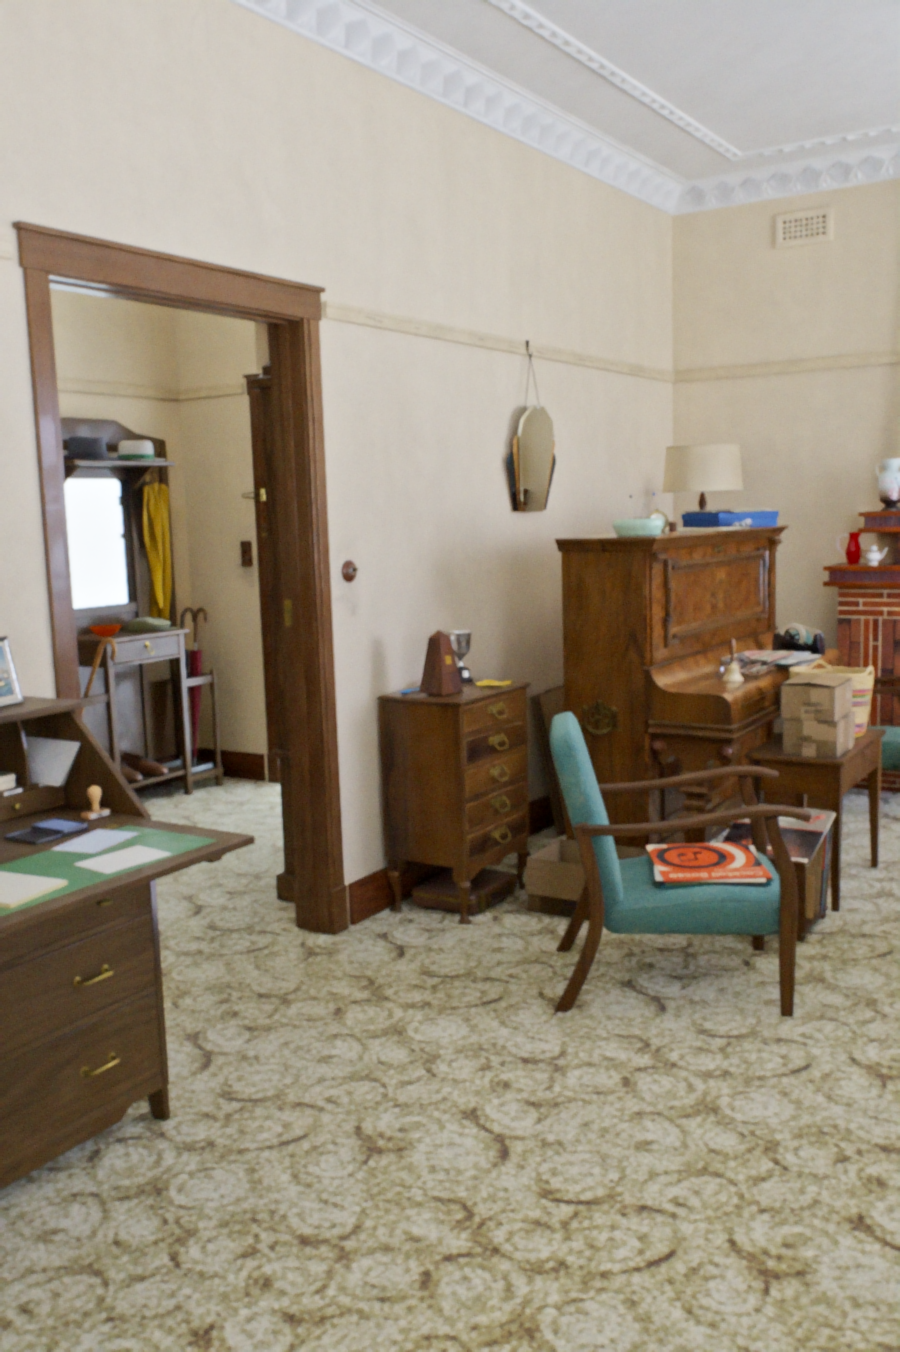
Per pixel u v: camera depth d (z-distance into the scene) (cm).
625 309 599.9
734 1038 330.7
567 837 467.3
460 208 469.3
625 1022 343.1
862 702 454.2
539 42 430.0
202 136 351.8
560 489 551.2
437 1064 320.7
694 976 374.8
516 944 407.1
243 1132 288.5
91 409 615.6
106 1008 276.8
